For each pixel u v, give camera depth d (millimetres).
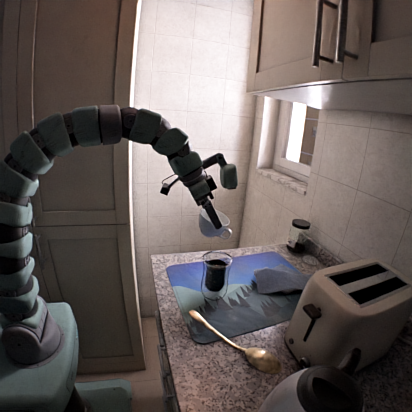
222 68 1184
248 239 1476
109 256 917
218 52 1145
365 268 464
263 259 835
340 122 739
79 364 1071
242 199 1506
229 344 482
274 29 530
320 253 844
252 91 663
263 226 1296
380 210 611
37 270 834
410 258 513
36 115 659
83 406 708
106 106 477
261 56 608
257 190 1351
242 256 846
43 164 433
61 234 819
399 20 230
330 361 355
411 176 509
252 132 1366
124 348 1119
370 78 303
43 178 738
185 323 533
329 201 819
